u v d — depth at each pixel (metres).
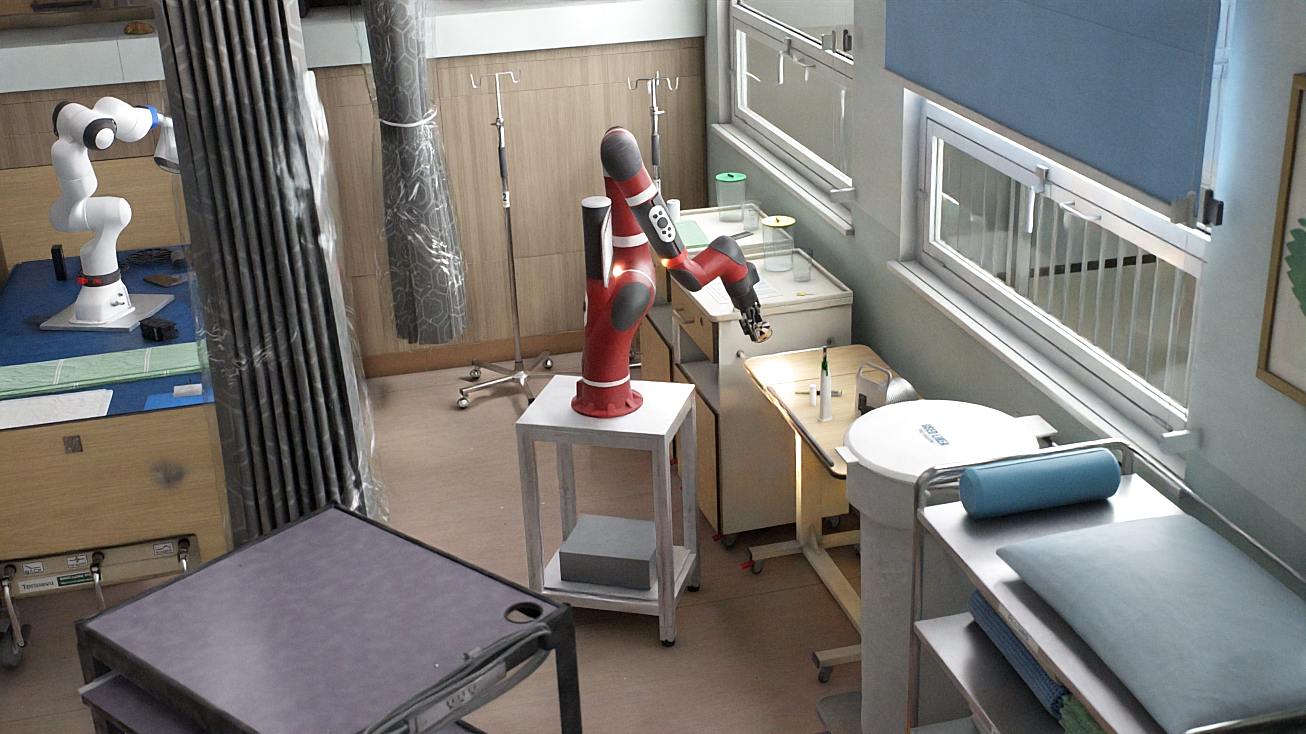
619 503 5.185
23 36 5.703
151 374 4.462
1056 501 2.969
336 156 5.947
